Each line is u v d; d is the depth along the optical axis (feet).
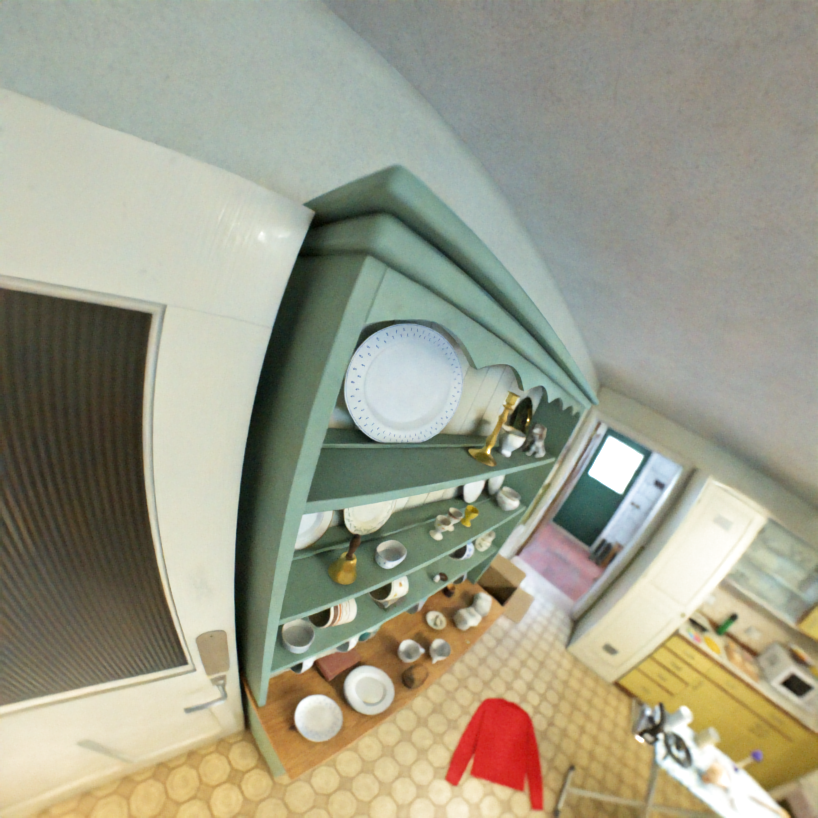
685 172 0.682
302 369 0.823
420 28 0.544
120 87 0.310
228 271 0.637
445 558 3.608
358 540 1.618
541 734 3.642
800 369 1.066
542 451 3.237
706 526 4.405
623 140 0.746
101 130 0.229
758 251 0.720
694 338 2.067
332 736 1.539
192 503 0.863
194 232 0.519
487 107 0.938
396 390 1.797
